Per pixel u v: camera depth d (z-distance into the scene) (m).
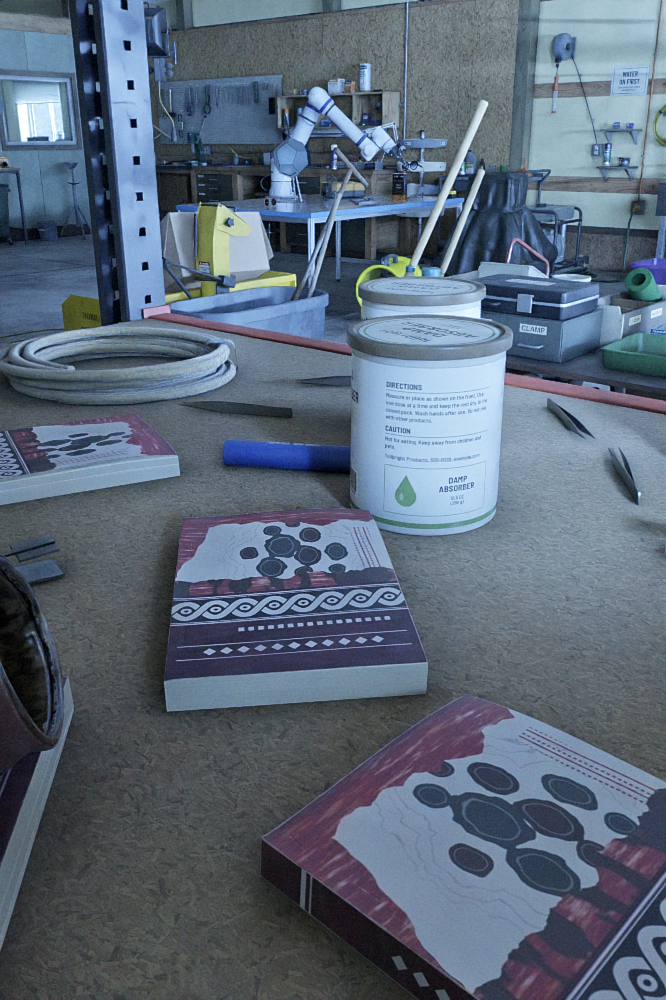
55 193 11.802
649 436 0.833
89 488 0.713
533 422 0.876
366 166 9.501
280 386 1.008
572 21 8.238
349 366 1.094
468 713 0.398
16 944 0.311
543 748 0.373
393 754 0.372
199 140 10.939
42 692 0.373
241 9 10.707
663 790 0.351
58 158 11.715
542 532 0.633
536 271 3.016
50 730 0.352
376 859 0.322
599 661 0.477
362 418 0.623
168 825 0.365
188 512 0.670
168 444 0.753
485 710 0.401
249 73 10.711
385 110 9.347
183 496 0.700
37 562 0.584
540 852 0.323
